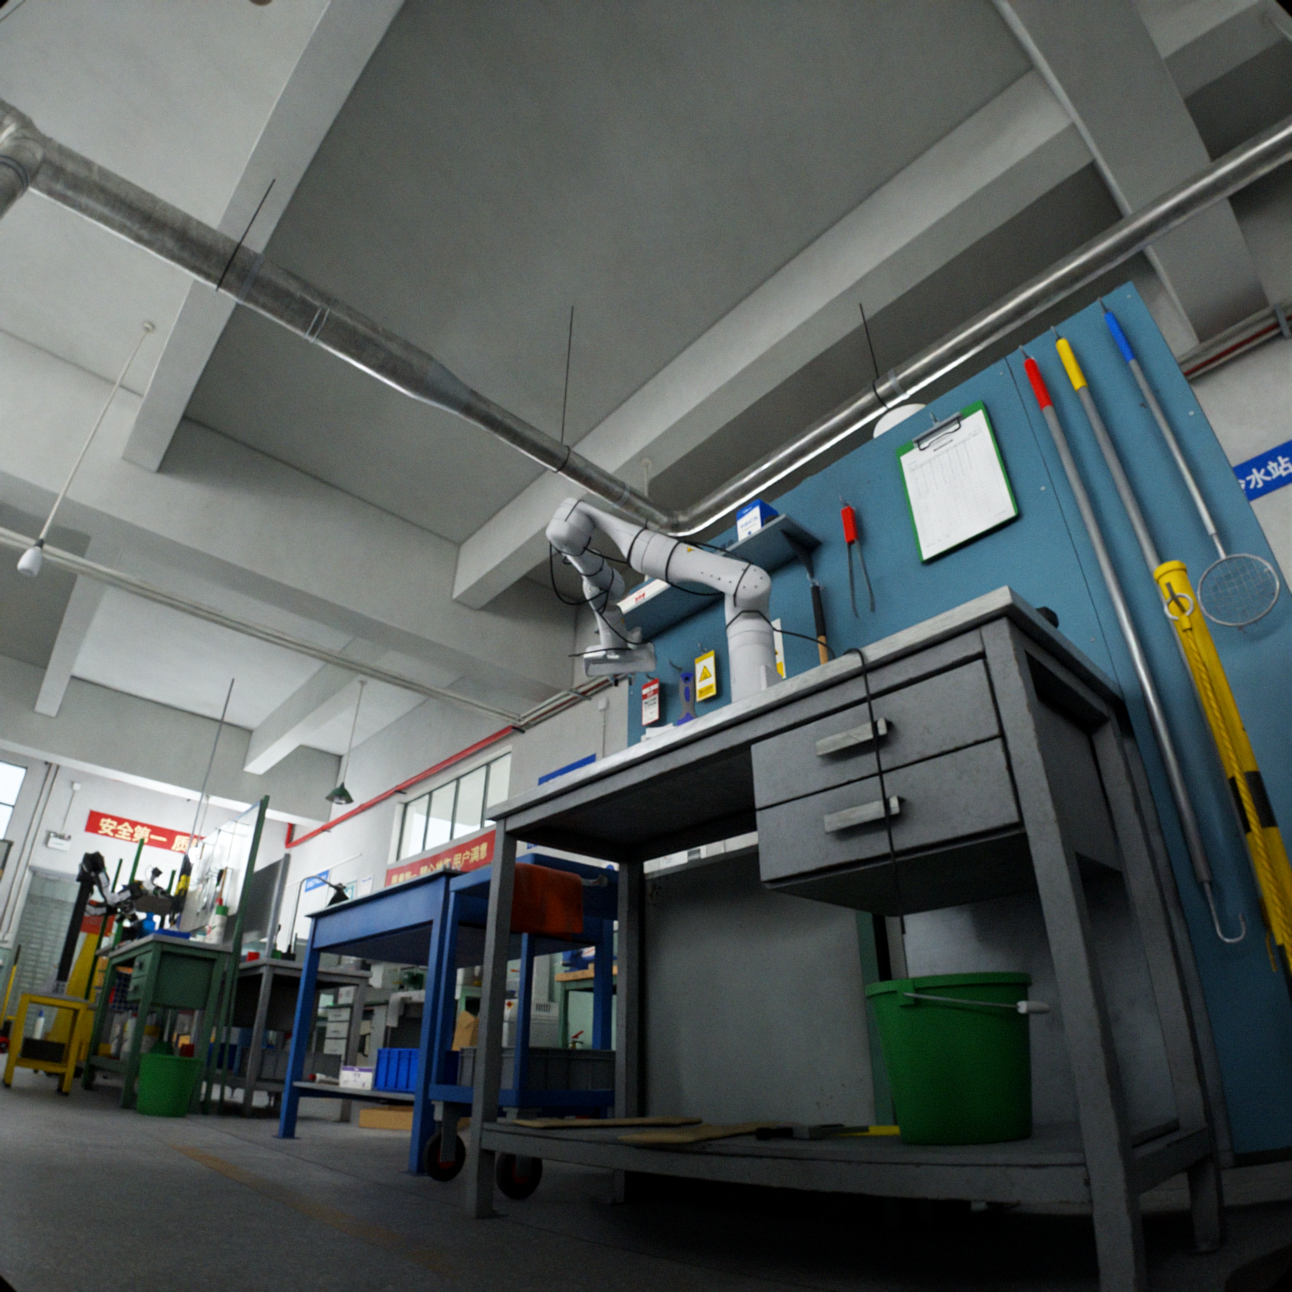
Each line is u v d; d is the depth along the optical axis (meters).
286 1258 0.990
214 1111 3.656
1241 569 1.178
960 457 1.672
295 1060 2.826
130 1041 3.668
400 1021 6.185
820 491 2.002
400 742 9.369
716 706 2.023
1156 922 1.075
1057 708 1.284
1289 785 1.030
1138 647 1.231
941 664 1.074
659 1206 1.600
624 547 1.618
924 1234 1.217
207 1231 1.090
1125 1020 1.151
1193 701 1.175
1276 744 1.062
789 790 1.203
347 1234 1.190
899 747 1.081
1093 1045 0.765
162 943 3.550
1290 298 3.049
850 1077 1.470
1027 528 1.513
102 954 5.083
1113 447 1.386
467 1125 3.985
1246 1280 0.618
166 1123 2.753
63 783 9.434
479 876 2.167
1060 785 1.065
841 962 1.578
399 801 8.844
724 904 1.869
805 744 1.210
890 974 1.501
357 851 9.260
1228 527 1.213
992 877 1.135
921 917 1.485
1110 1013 1.172
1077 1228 1.136
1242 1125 0.920
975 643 1.045
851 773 1.127
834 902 1.278
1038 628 1.056
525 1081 1.757
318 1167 1.986
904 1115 0.988
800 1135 1.121
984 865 1.069
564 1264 1.072
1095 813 1.136
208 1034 3.533
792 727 1.256
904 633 1.114
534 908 1.868
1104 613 1.338
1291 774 1.033
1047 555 1.461
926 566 1.671
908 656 1.120
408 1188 1.739
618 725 6.130
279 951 4.107
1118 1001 1.169
